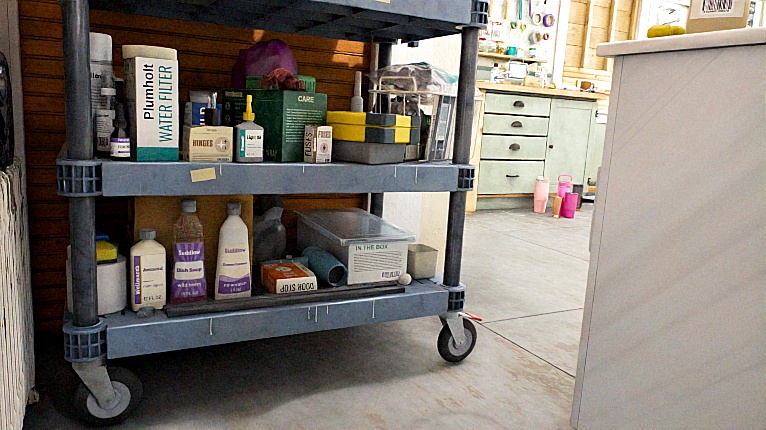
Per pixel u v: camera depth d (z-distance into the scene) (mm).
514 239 3165
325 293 1298
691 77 820
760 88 737
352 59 1795
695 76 815
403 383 1381
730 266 779
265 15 1411
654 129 876
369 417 1217
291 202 1785
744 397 767
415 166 1309
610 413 967
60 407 1187
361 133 1239
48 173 1465
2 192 814
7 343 811
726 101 777
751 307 755
